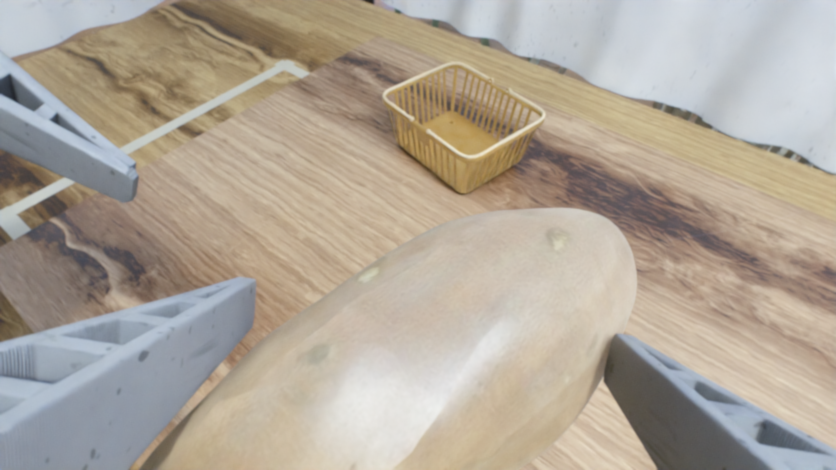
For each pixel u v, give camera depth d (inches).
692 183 23.50
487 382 3.23
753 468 2.23
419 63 31.08
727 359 17.26
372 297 3.56
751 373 16.91
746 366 17.09
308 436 2.98
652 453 3.11
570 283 3.68
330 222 21.68
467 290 3.56
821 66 22.14
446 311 3.47
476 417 3.20
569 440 15.37
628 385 3.57
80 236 21.07
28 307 18.63
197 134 26.14
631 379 3.54
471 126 26.01
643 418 3.28
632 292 4.50
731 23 23.77
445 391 3.15
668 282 19.53
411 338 3.33
